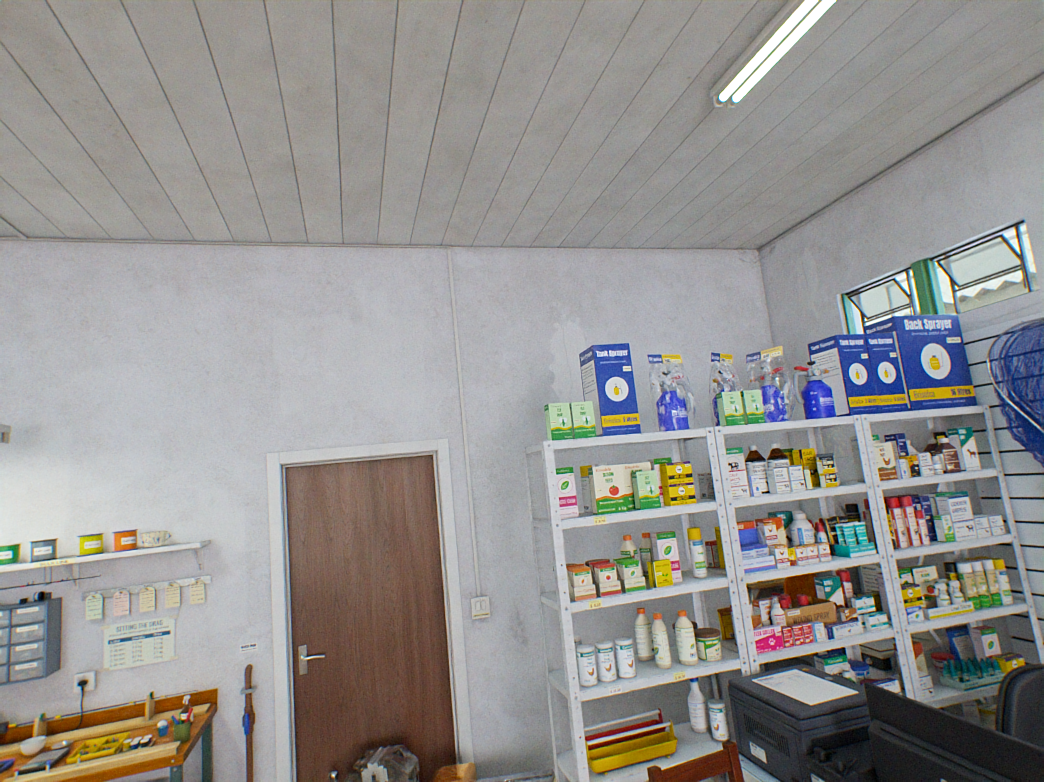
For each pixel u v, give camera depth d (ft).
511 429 12.631
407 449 11.943
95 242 11.089
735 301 14.679
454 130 8.763
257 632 10.770
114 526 10.455
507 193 10.811
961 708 9.431
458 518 12.036
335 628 11.438
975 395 10.107
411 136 8.804
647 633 8.307
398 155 9.260
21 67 6.889
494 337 12.860
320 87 7.596
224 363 11.338
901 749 5.675
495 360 12.783
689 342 14.144
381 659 11.567
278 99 7.746
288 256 11.974
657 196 11.558
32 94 7.302
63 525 10.267
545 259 13.485
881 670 10.050
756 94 8.684
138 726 9.638
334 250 12.239
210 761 10.094
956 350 9.978
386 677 11.540
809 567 8.481
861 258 12.168
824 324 13.171
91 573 10.262
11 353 10.472
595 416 8.353
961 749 5.217
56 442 10.432
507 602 12.029
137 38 6.595
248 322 11.571
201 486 10.904
